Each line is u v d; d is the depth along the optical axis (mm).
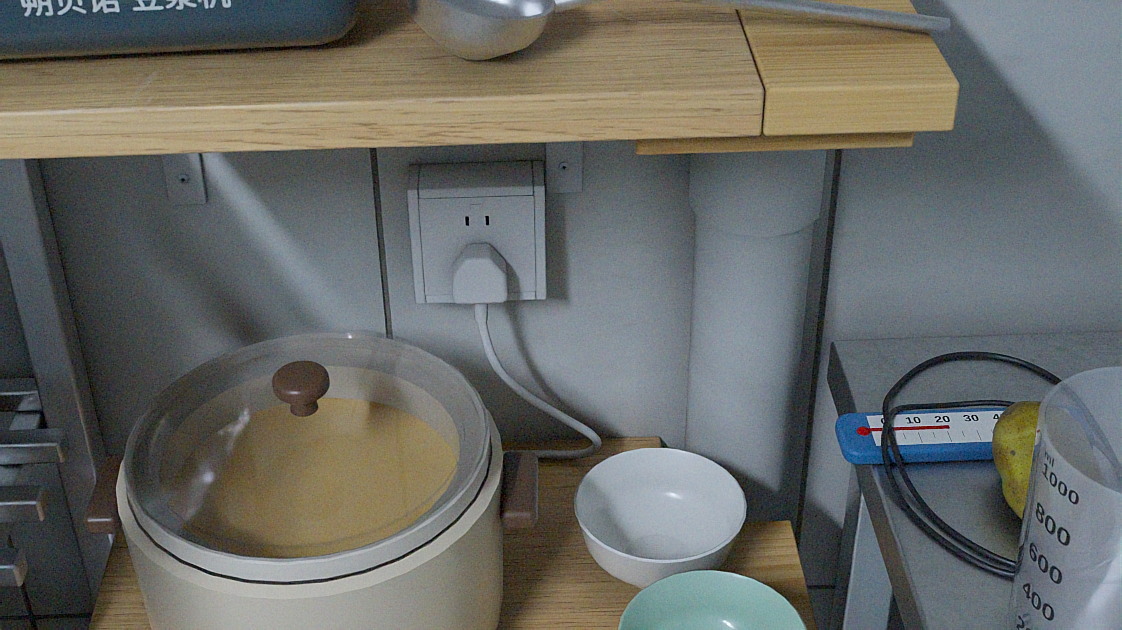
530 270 986
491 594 904
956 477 935
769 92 614
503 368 1012
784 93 614
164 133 612
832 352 1050
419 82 621
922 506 908
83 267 1009
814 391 1099
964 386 1011
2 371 1054
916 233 1023
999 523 900
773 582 985
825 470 1139
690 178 943
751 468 1033
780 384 1000
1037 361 1033
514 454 917
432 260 978
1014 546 884
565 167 975
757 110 618
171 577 816
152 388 1068
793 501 1155
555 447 1101
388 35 660
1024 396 1001
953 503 915
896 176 998
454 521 842
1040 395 1002
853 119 622
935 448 941
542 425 1102
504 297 970
